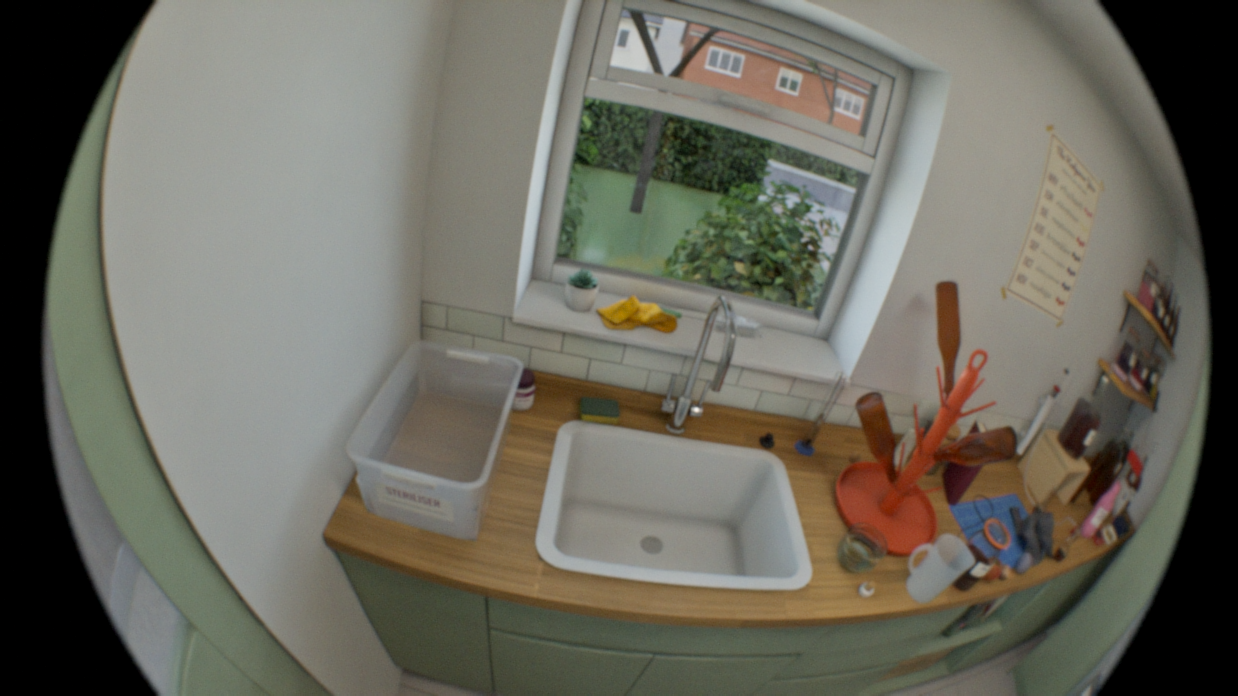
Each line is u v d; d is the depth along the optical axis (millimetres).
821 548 979
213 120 303
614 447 1203
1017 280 1070
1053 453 1189
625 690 1071
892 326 1172
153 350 289
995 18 689
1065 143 823
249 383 499
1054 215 949
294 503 639
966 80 815
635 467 1234
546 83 915
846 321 1328
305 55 424
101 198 152
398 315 1042
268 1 288
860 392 1271
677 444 1202
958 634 1138
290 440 625
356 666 853
